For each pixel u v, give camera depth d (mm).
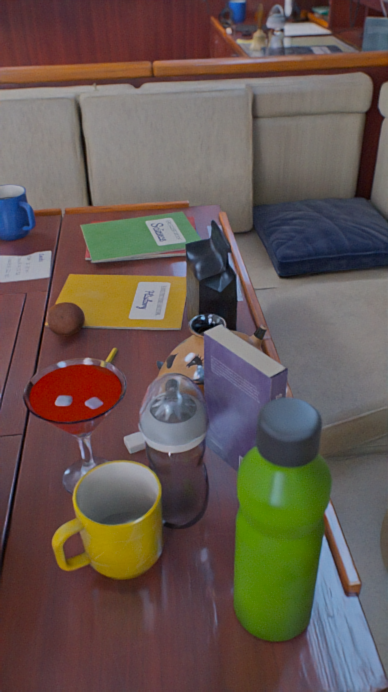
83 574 627
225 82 1816
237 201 1830
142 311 1027
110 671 547
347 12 2846
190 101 1708
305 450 445
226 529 669
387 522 995
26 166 1728
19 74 1793
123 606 598
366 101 1854
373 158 2064
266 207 1897
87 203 1815
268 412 457
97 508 650
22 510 696
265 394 628
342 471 1103
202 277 866
